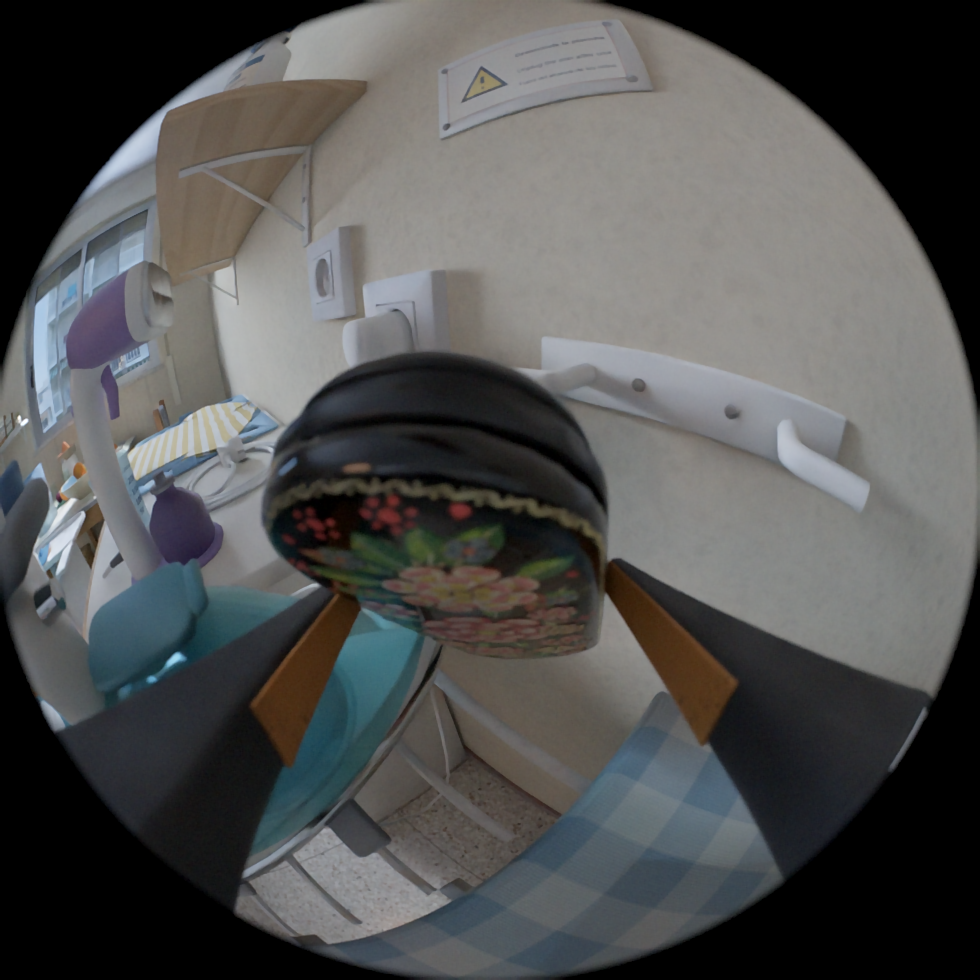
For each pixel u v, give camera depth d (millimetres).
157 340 1138
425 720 526
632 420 144
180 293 1134
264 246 386
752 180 56
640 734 110
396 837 526
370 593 68
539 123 95
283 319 407
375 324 194
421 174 153
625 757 102
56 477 720
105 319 105
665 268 103
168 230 230
